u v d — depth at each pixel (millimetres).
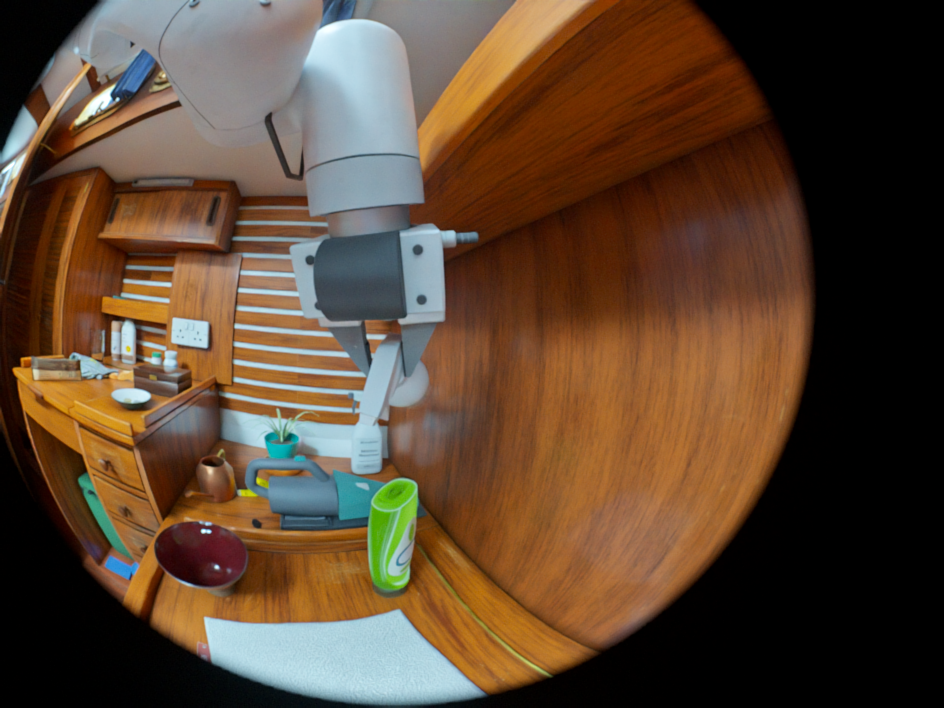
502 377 337
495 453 316
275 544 275
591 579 83
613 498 129
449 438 438
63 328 304
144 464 224
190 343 660
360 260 122
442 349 512
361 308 127
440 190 253
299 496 368
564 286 255
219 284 746
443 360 502
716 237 84
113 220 524
